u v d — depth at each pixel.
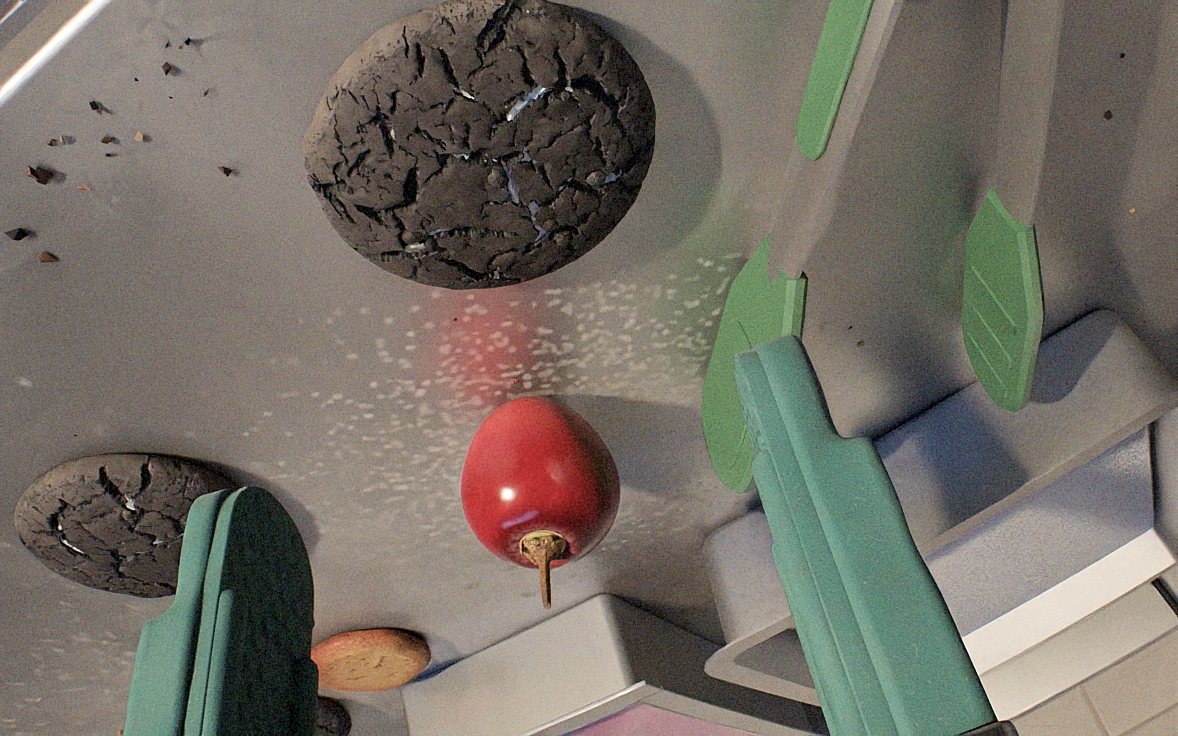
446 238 0.219
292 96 0.193
